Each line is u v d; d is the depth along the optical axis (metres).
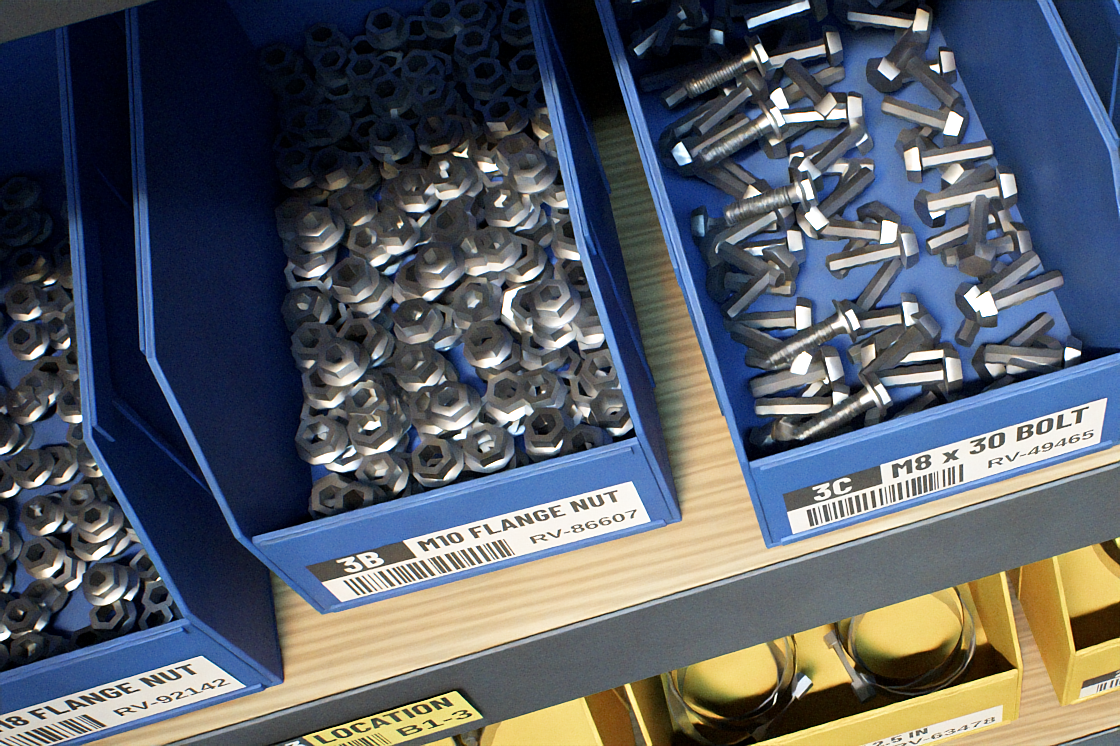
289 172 0.605
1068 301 0.556
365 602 0.543
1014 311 0.573
